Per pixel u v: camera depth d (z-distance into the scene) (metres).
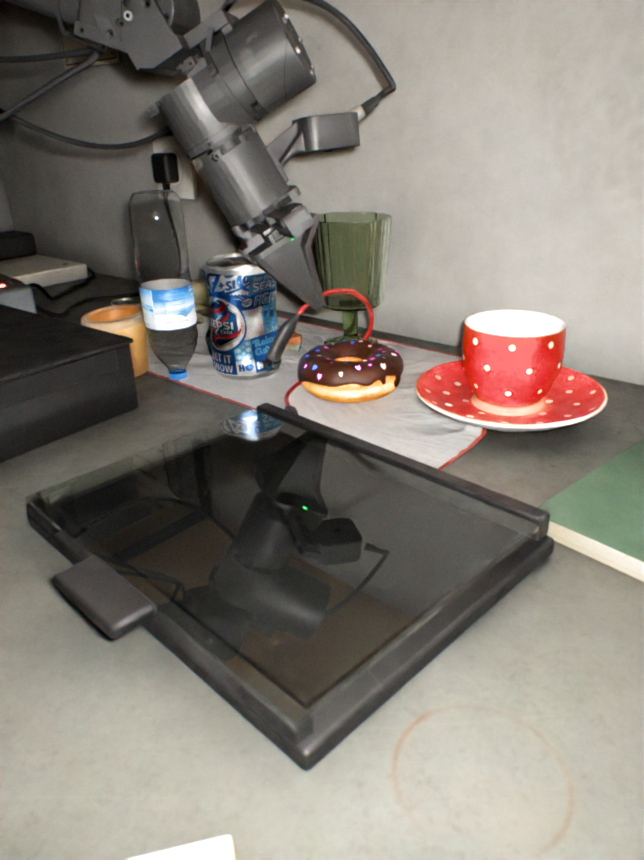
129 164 1.026
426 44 0.652
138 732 0.280
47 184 1.204
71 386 0.543
